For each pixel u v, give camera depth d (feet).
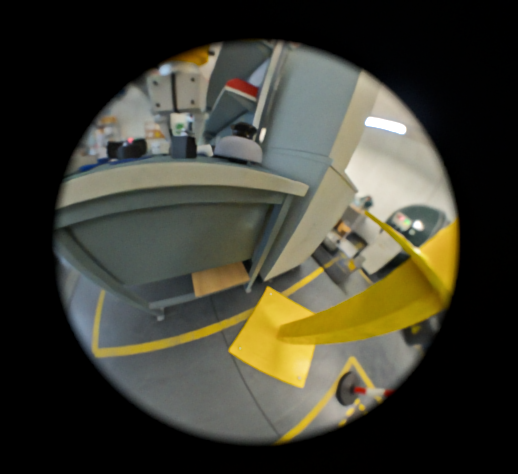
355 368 1.202
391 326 0.365
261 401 0.825
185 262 1.134
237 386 0.992
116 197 0.321
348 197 1.662
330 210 1.623
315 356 1.536
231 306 2.131
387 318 0.370
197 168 0.438
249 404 0.765
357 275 4.025
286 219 1.601
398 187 4.351
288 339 1.456
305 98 0.710
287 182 0.769
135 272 0.815
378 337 1.779
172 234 0.823
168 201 0.527
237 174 0.563
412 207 2.574
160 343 1.142
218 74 0.859
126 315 1.163
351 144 0.805
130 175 0.278
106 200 0.288
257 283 2.737
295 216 1.439
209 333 1.597
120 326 0.961
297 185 0.838
